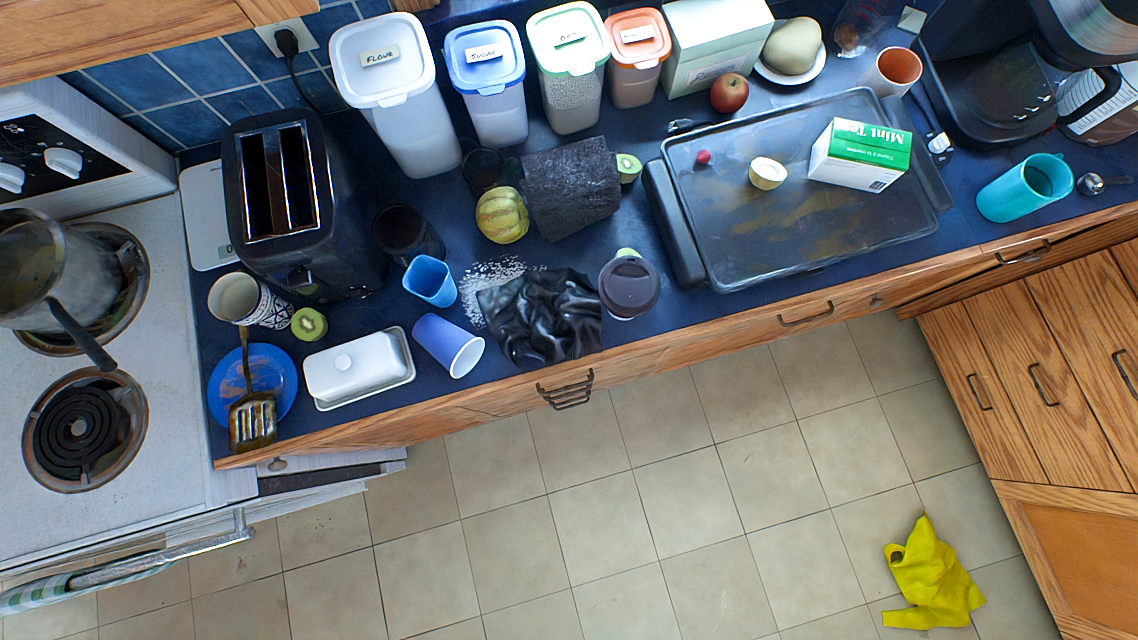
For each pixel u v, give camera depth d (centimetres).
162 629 154.5
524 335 78.9
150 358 81.2
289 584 157.1
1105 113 82.1
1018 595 153.9
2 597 86.7
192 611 155.6
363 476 131.0
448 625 153.8
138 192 85.7
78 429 77.5
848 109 83.3
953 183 86.8
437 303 77.7
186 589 157.1
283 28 72.3
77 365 81.1
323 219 65.9
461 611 154.7
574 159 75.2
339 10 72.7
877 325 174.3
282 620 154.7
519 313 78.8
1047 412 127.0
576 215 80.3
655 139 89.5
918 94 91.0
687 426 167.0
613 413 168.3
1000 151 88.1
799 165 81.0
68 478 77.4
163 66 73.6
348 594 156.2
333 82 84.8
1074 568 132.6
